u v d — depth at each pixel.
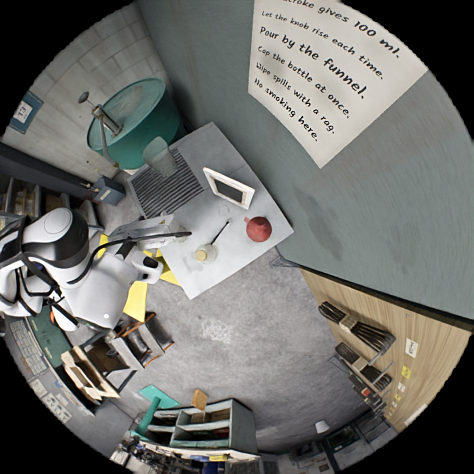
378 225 0.233
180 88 0.764
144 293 0.592
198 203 0.638
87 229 0.166
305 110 0.230
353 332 0.392
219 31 0.155
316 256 0.633
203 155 0.646
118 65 0.395
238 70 0.271
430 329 0.092
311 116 0.230
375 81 0.070
